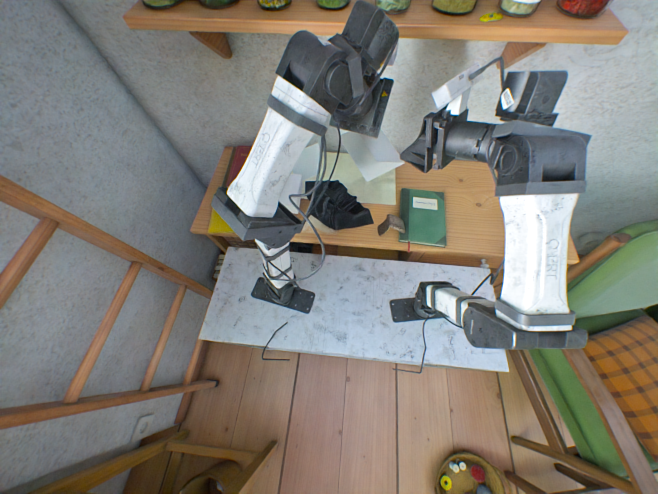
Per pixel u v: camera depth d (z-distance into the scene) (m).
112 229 0.802
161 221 1.005
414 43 0.626
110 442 0.856
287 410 1.259
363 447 1.188
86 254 0.729
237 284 0.783
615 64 0.626
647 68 0.627
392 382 1.308
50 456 0.678
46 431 0.664
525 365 1.041
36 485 0.797
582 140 0.279
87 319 0.746
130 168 0.848
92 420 0.787
